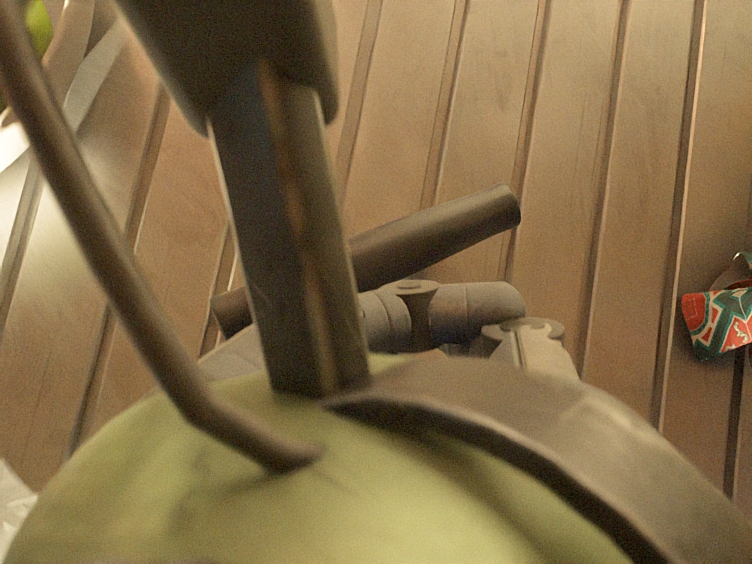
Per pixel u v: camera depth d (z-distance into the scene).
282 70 0.060
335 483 0.052
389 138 0.396
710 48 0.444
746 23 0.452
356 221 0.386
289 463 0.054
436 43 0.410
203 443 0.064
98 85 0.370
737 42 0.449
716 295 0.388
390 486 0.052
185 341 0.361
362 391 0.061
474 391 0.057
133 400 0.352
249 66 0.060
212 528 0.050
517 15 0.422
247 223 0.066
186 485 0.058
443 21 0.412
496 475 0.055
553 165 0.413
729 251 0.427
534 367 0.120
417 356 0.382
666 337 0.416
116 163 0.366
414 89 0.403
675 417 0.406
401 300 0.155
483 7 0.418
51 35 0.331
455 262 0.394
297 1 0.054
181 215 0.369
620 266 0.412
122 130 0.369
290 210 0.062
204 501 0.054
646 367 0.407
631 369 0.405
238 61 0.059
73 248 0.357
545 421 0.052
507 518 0.050
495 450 0.051
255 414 0.066
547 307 0.400
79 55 0.331
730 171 0.435
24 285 0.350
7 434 0.340
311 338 0.065
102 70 0.372
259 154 0.062
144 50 0.058
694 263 0.422
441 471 0.054
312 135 0.063
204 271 0.367
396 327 0.152
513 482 0.055
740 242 0.429
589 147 0.419
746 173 0.437
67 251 0.356
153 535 0.053
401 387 0.059
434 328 0.156
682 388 0.409
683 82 0.437
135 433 0.075
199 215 0.371
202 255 0.368
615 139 0.423
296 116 0.062
